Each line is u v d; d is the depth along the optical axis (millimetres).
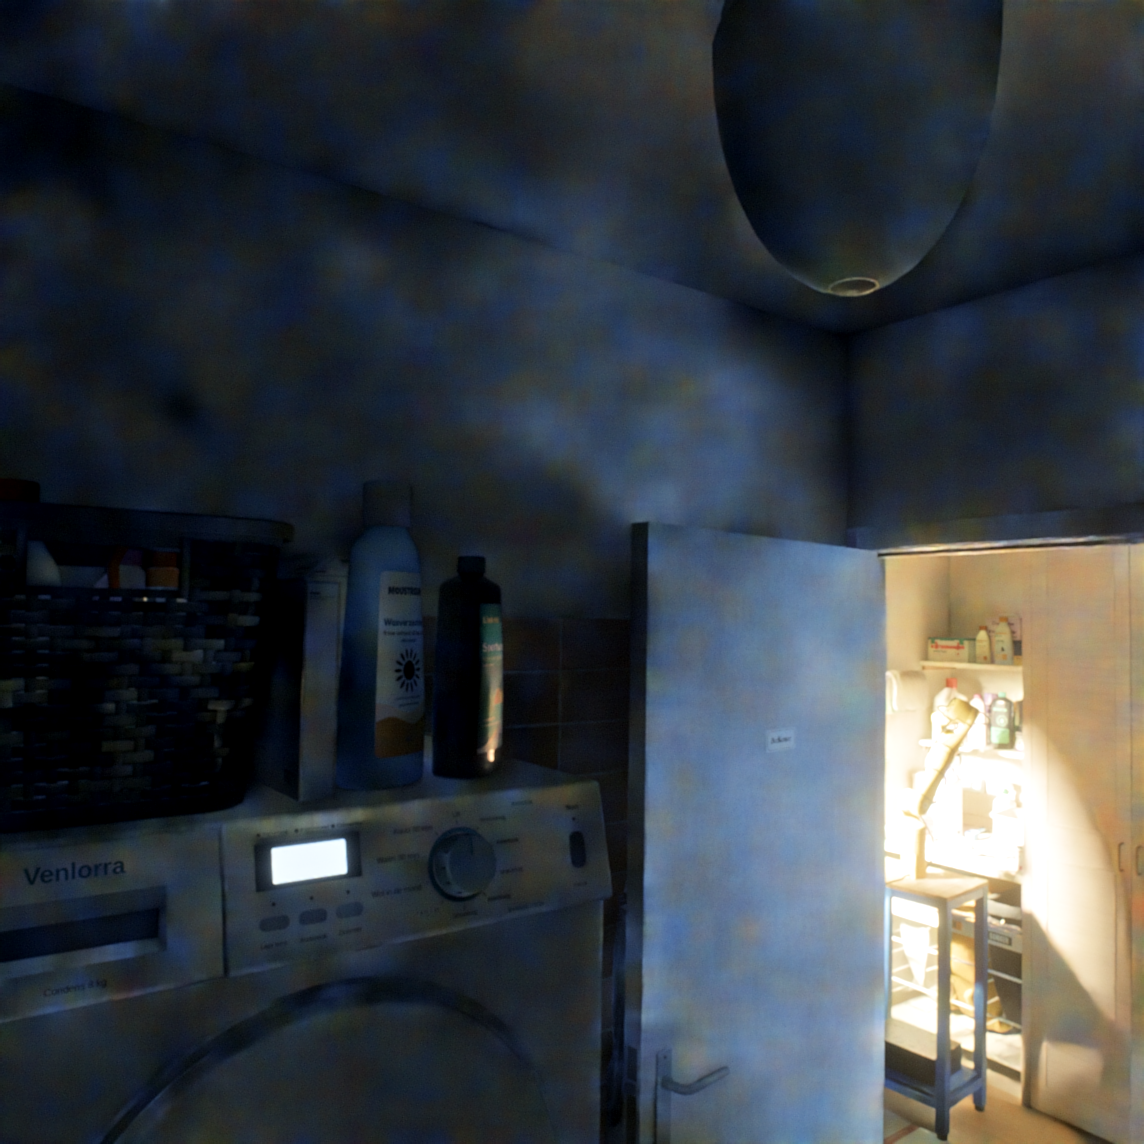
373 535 886
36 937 648
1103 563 3231
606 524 1809
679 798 1604
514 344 1694
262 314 1419
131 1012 657
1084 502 1784
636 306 1873
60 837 656
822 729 1958
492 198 1556
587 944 901
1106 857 3176
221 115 1300
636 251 1773
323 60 1167
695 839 1634
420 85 1222
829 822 1971
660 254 1786
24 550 656
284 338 1438
